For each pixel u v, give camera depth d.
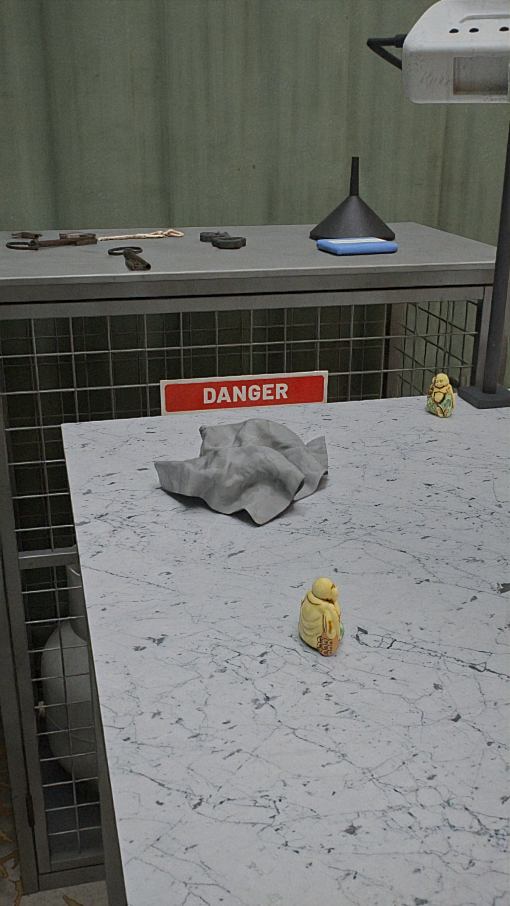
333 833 0.445
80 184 1.531
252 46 1.535
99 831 1.539
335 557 0.723
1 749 1.788
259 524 0.781
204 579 0.688
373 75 1.598
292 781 0.480
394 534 0.764
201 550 0.734
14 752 1.351
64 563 1.257
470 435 1.001
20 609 1.267
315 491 0.850
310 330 1.722
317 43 1.536
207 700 0.546
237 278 1.137
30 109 1.492
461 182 1.706
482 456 0.940
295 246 1.335
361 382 1.728
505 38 0.513
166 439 0.985
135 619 0.633
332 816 0.456
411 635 0.615
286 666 0.580
